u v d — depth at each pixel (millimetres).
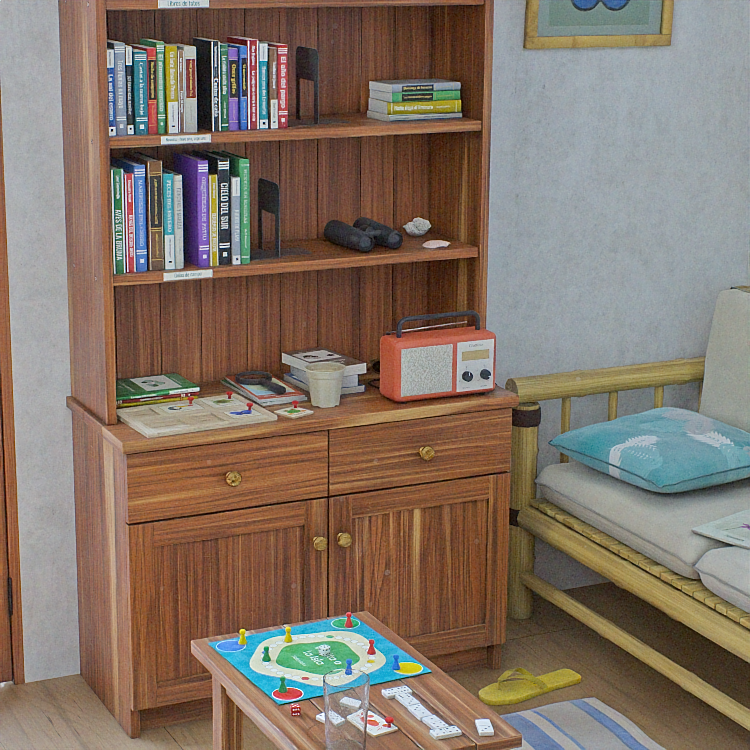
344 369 4050
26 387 4101
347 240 4153
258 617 4034
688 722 4086
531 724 4059
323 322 4370
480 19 4103
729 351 4589
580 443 4421
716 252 4848
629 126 4641
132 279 3865
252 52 3903
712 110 4740
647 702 4188
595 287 4705
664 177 4722
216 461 3895
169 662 3963
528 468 4579
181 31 4056
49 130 3993
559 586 4869
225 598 3987
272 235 4262
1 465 4117
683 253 4802
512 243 4568
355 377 4177
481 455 4183
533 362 4674
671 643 4526
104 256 3820
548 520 4502
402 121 4118
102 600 4072
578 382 4590
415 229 4335
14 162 3976
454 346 4109
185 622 3958
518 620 4664
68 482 4196
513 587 4658
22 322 4064
